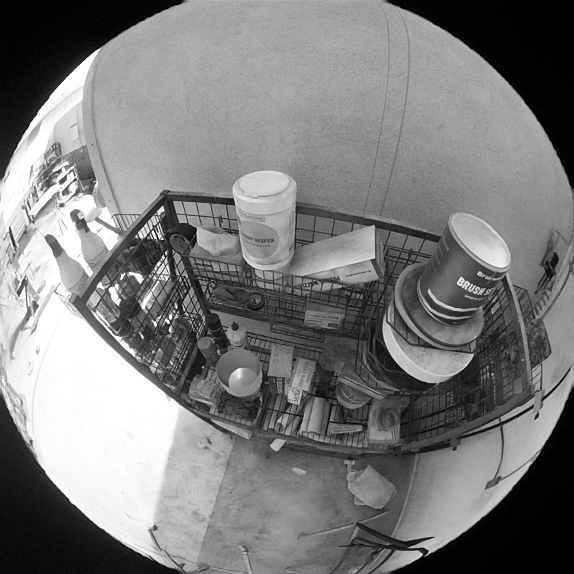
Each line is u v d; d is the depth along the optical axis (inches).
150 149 27.50
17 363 72.50
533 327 18.57
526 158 14.09
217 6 9.07
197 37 14.31
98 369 84.83
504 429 29.59
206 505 56.71
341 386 39.43
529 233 21.30
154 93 20.71
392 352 21.90
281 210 20.01
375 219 23.69
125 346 93.07
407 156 21.94
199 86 20.15
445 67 11.74
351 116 20.46
